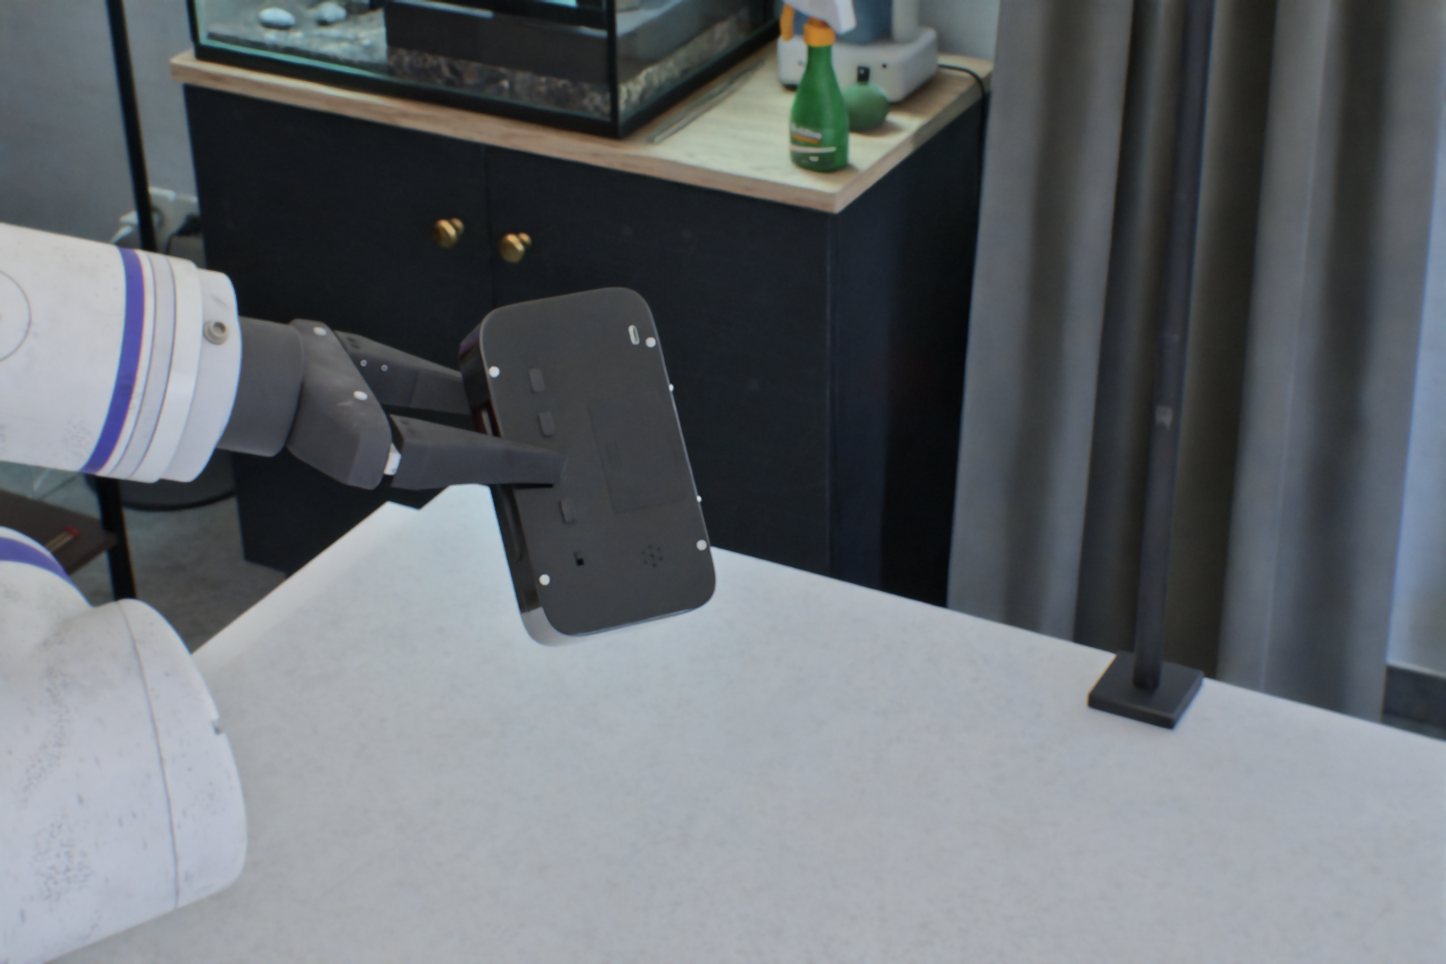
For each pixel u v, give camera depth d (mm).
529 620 1184
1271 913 1469
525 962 1445
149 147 3780
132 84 3459
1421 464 2976
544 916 1480
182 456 1090
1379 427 2664
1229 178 2607
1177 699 1640
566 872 1516
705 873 1512
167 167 3781
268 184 3045
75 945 1232
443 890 1503
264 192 3054
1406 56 2461
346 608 1779
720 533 2937
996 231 2727
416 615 1769
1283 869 1505
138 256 1088
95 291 1057
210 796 1225
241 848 1250
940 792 1578
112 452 1075
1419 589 3052
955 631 1738
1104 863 1513
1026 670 1694
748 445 2858
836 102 2655
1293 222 2519
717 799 1576
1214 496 2797
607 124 2771
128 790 1202
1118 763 1601
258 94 2980
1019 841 1533
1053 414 2771
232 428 1108
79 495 3689
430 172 2910
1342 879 1495
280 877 1517
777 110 2846
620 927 1470
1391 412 2656
